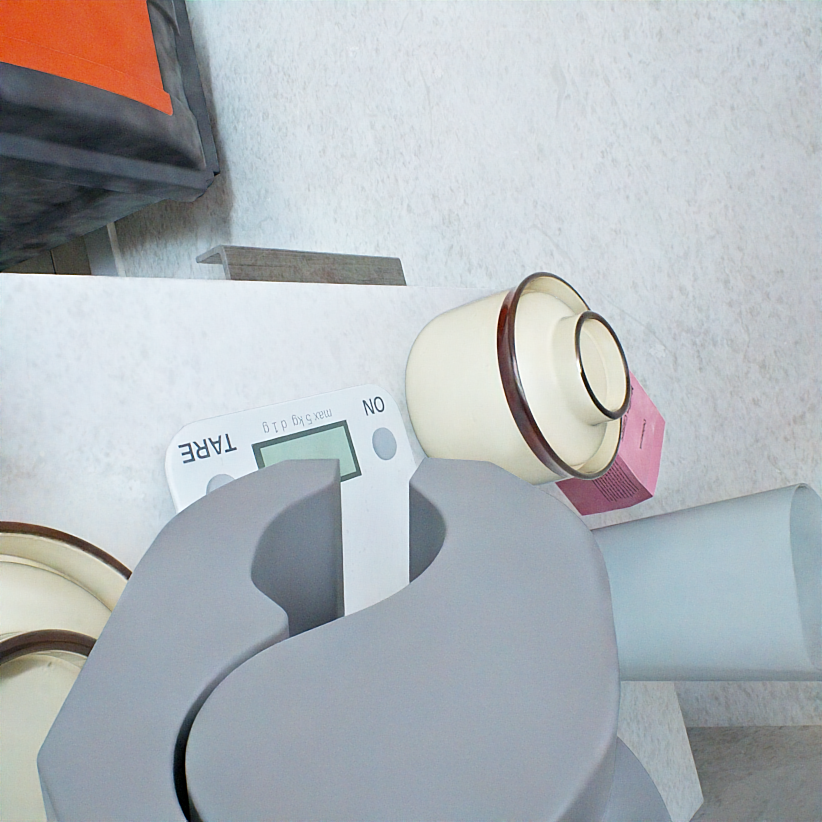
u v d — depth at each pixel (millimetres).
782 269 817
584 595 123
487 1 971
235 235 1232
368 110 1079
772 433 835
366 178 1090
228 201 1234
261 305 464
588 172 920
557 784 90
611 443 547
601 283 922
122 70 912
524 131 959
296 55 1138
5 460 339
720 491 868
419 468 181
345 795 89
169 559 132
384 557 464
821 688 829
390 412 496
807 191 799
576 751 94
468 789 89
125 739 96
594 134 913
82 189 1043
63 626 243
